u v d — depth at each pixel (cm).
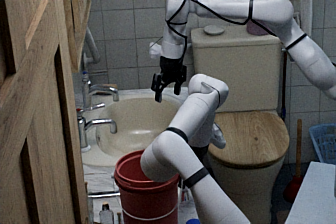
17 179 119.5
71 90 168.3
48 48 142.8
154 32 368.3
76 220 175.4
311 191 261.3
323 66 240.4
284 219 359.2
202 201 172.8
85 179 240.7
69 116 164.1
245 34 354.6
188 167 174.1
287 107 389.2
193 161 175.8
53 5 150.0
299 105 388.9
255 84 362.0
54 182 151.1
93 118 274.7
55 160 153.2
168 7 237.1
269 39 350.3
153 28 367.4
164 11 363.6
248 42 350.5
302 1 357.9
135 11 363.1
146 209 205.1
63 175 161.9
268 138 334.7
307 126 394.7
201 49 352.2
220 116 355.0
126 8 362.3
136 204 205.0
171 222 210.9
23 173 123.9
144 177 218.4
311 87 384.3
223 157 322.9
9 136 109.6
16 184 118.7
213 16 240.0
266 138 334.8
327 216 248.1
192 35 357.5
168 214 205.6
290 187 372.3
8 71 115.6
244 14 238.4
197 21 366.4
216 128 216.1
